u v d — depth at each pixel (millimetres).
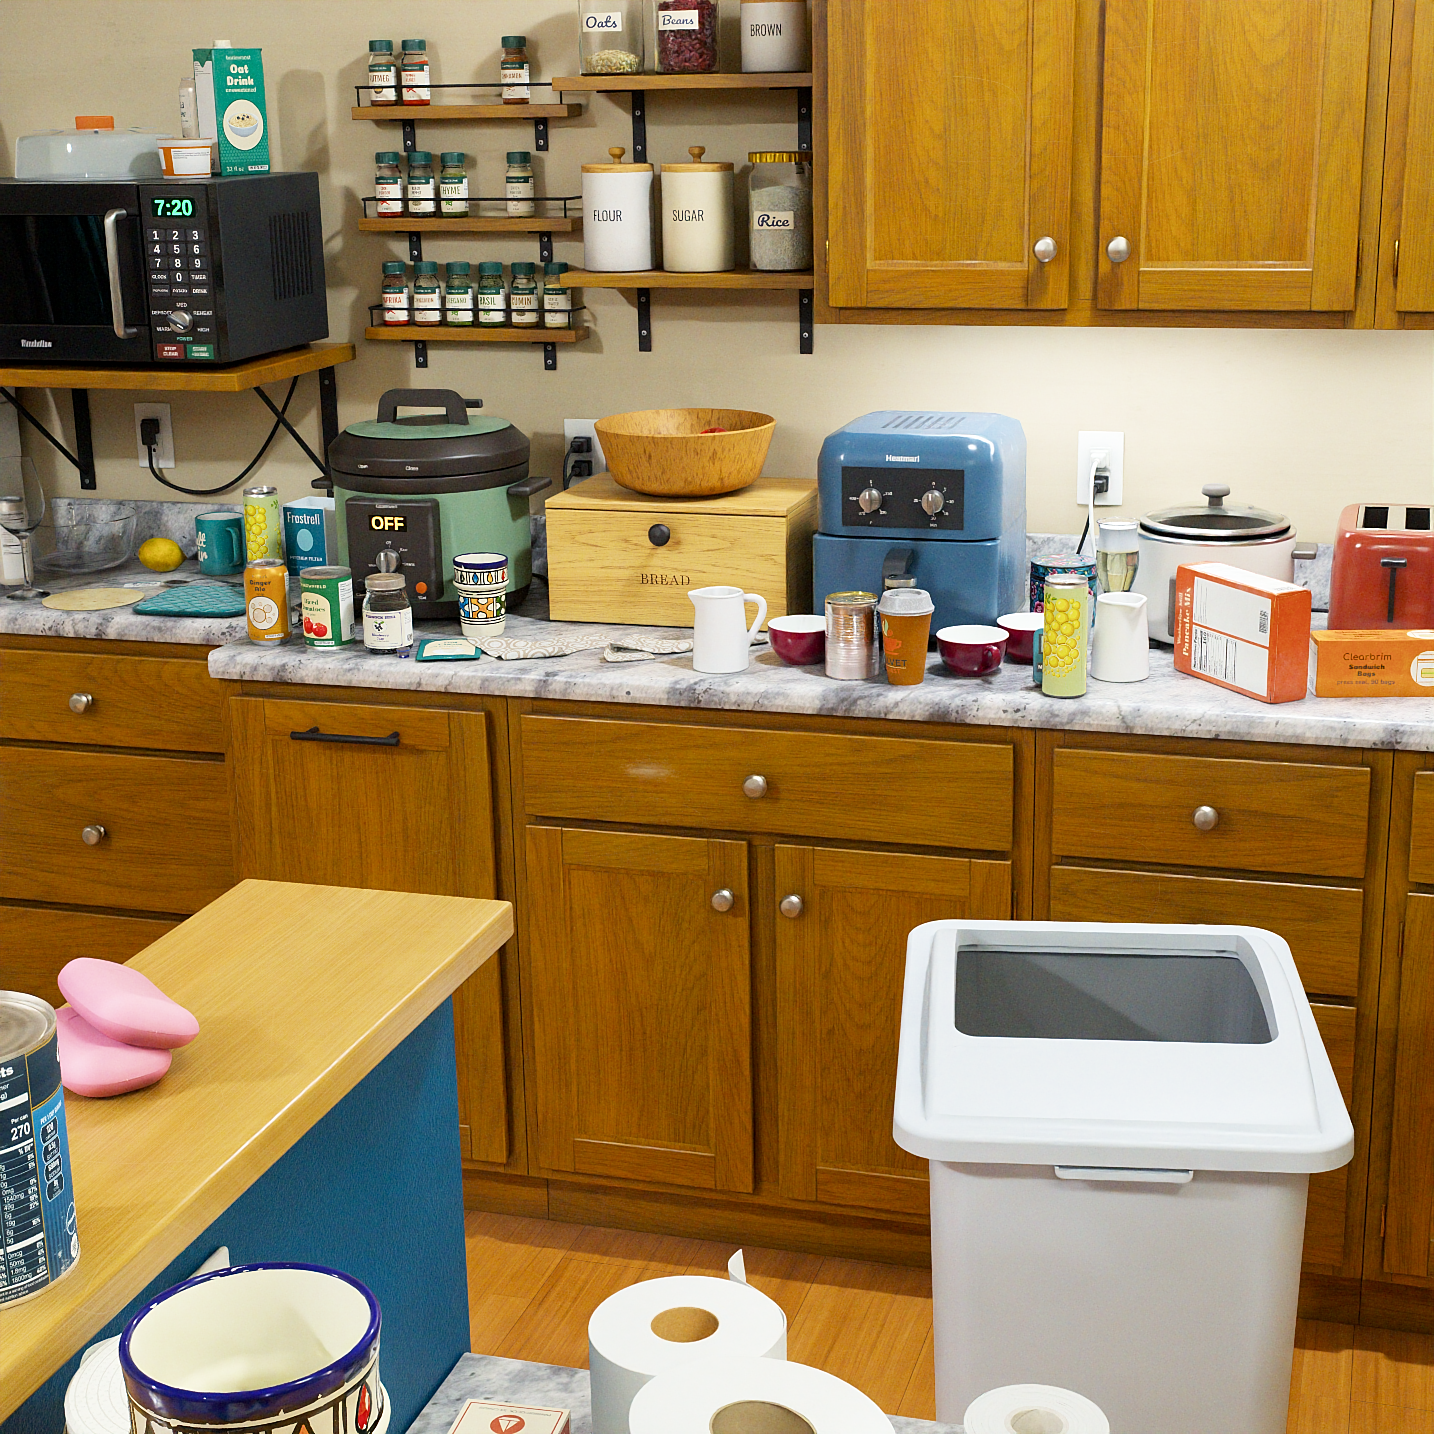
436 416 3611
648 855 3260
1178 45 3065
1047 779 3083
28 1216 977
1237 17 3035
